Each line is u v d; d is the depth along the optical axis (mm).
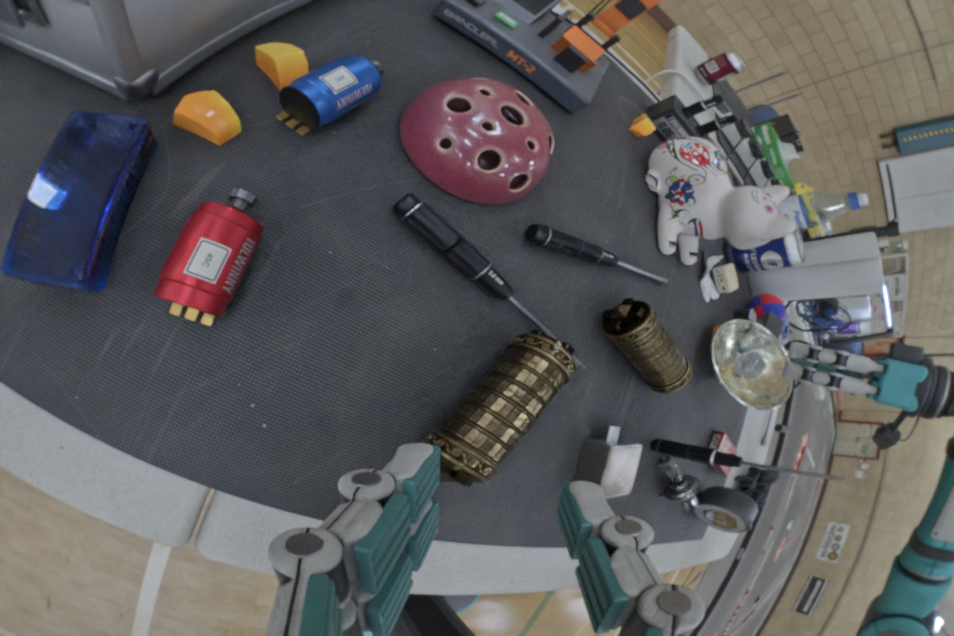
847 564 6026
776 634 6039
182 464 127
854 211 3467
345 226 179
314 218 170
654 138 367
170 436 126
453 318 208
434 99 173
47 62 70
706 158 280
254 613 630
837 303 503
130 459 115
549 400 189
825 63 1952
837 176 3188
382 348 185
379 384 183
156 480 120
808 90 2401
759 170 582
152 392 124
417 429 192
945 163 1731
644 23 2337
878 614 113
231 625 582
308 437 161
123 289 119
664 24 2592
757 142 535
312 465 160
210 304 120
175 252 111
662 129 356
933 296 3467
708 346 384
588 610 59
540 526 233
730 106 667
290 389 159
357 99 161
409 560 78
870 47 1400
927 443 5963
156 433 122
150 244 126
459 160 184
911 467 6106
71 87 88
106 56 74
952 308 3264
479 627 994
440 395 201
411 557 87
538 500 233
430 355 199
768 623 6635
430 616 556
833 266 363
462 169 189
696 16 2313
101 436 106
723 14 2124
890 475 6691
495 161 225
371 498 74
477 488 208
